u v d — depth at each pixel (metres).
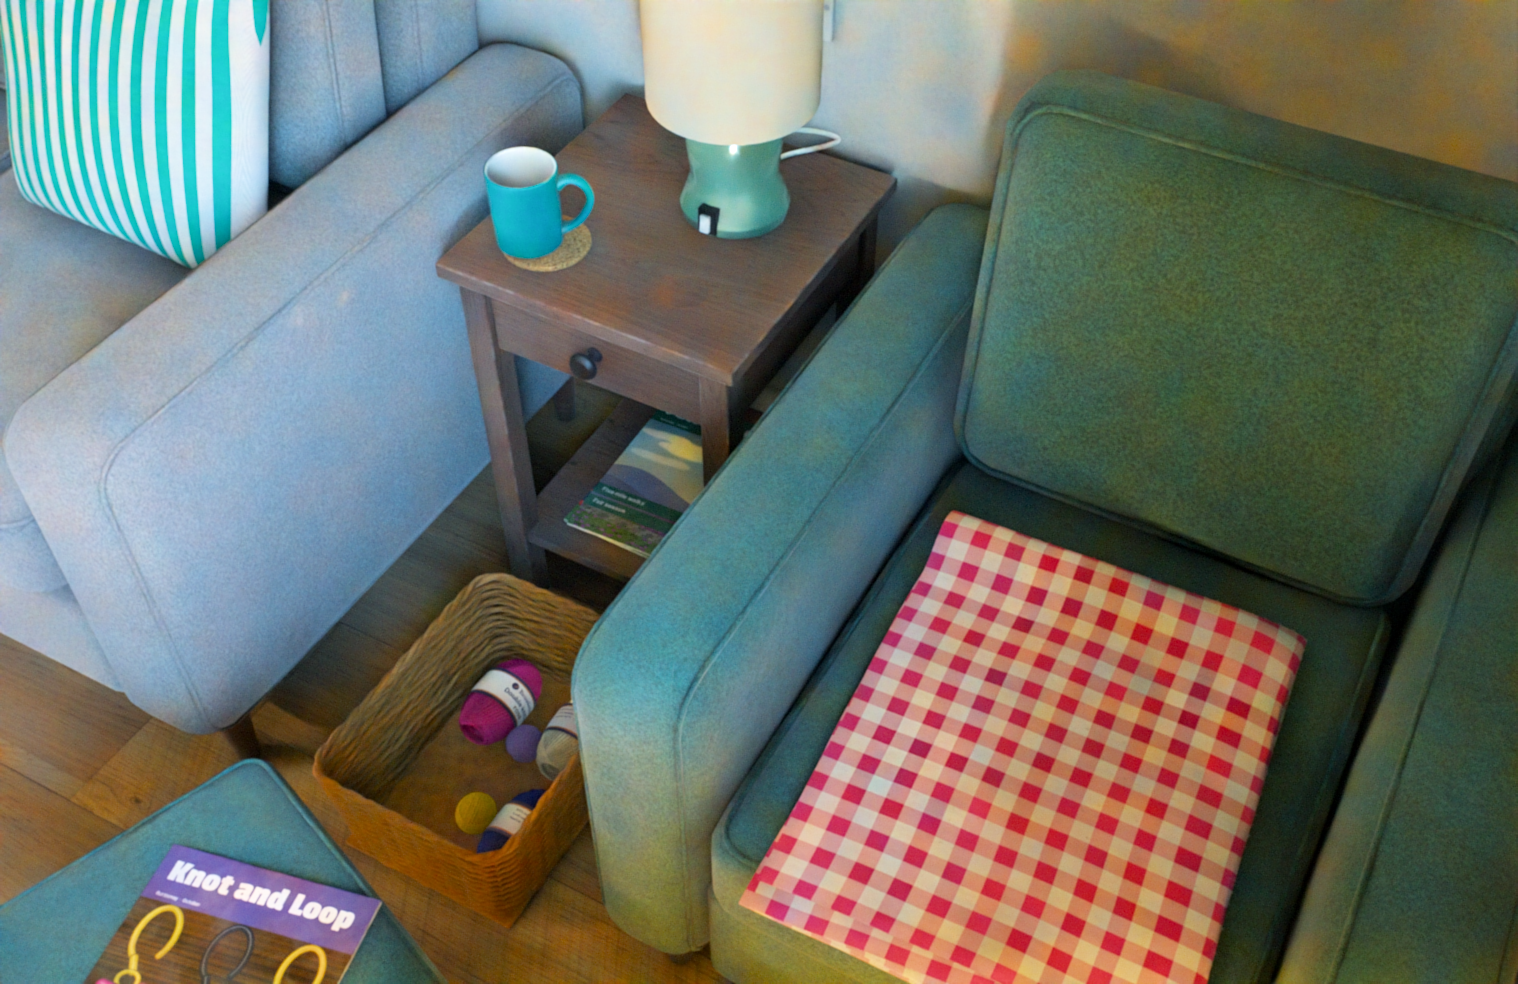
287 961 1.367
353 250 1.712
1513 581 1.374
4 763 1.962
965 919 1.305
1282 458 1.449
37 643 1.891
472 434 2.037
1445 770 1.239
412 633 2.106
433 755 1.962
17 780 1.945
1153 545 1.621
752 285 1.699
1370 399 1.380
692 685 1.313
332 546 1.848
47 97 1.836
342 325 1.715
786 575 1.410
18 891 1.841
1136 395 1.484
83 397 1.526
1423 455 1.393
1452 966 1.125
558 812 1.791
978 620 1.525
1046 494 1.642
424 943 1.796
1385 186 1.291
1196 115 1.356
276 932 1.386
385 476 1.893
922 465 1.649
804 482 1.456
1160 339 1.445
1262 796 1.417
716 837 1.408
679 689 1.310
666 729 1.317
